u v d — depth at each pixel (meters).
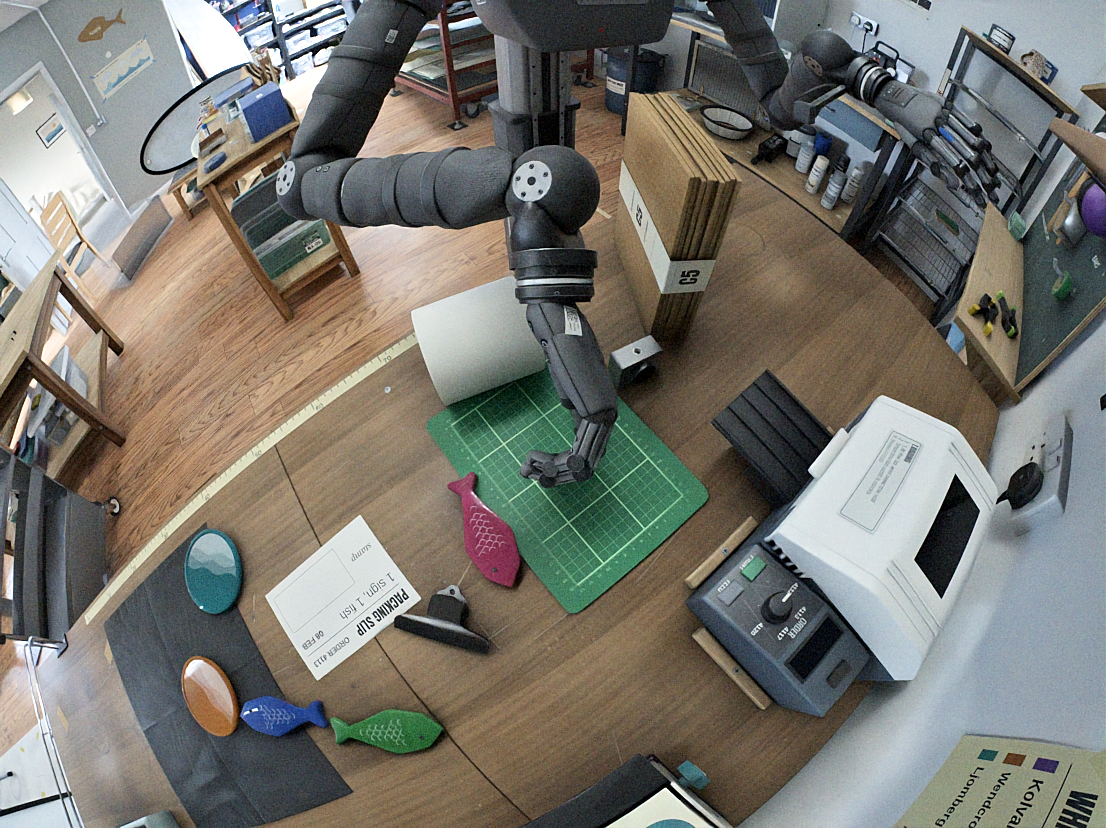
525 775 0.299
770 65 0.520
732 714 0.322
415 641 0.357
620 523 0.407
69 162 2.145
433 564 0.390
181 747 0.250
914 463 0.290
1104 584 0.097
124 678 0.272
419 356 0.493
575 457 0.323
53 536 0.791
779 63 0.515
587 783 0.295
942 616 0.216
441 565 0.390
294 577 0.376
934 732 0.185
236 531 0.394
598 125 2.336
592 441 0.324
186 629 0.331
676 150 0.316
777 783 0.278
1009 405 0.470
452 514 0.413
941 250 1.570
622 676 0.345
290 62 3.191
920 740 0.193
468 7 1.750
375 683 0.335
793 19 1.133
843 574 0.256
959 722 0.166
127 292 1.881
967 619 0.270
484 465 0.432
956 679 0.216
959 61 0.776
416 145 2.264
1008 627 0.194
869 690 0.314
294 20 2.977
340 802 0.265
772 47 0.493
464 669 0.347
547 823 0.227
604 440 0.343
